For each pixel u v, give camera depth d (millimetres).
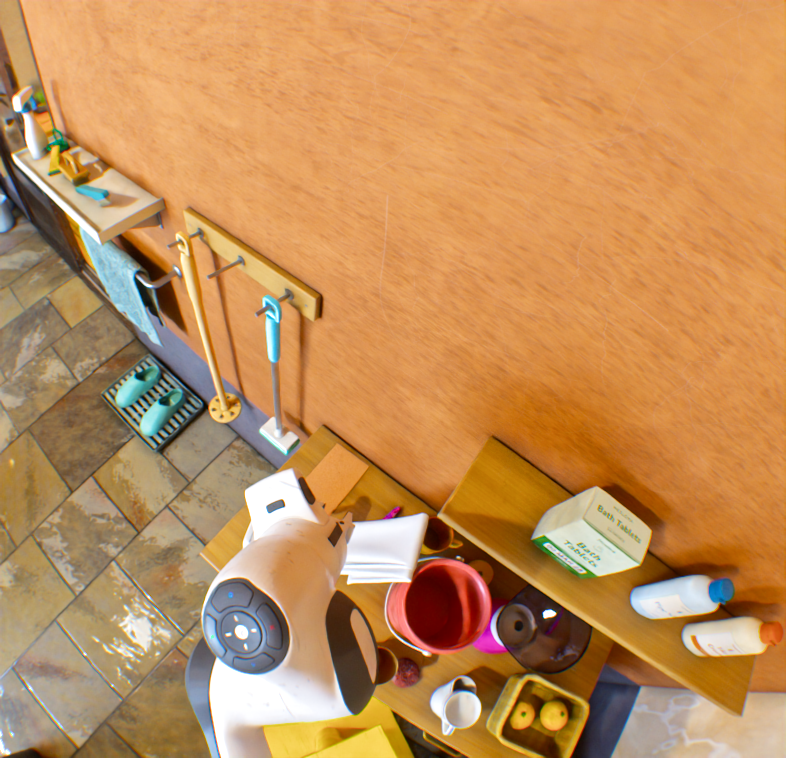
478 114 322
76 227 2288
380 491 954
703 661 459
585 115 267
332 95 393
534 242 378
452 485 823
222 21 388
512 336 477
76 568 1292
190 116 551
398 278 533
